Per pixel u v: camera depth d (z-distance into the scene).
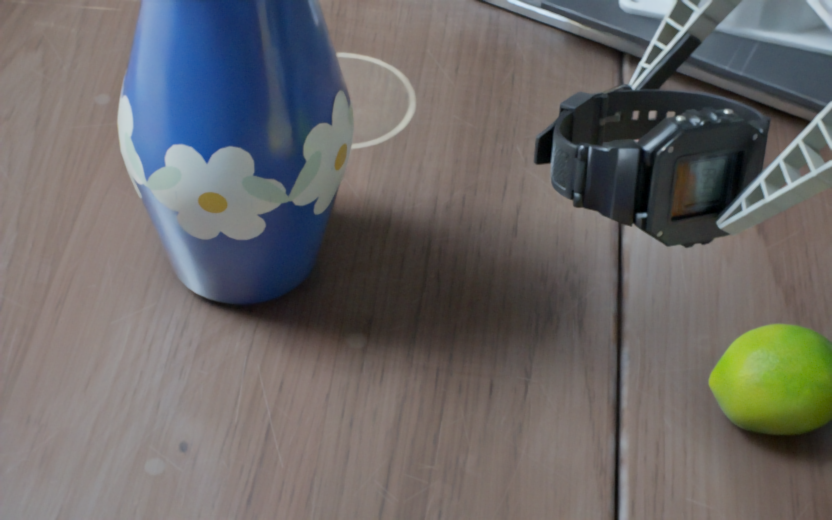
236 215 0.595
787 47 0.773
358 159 0.736
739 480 0.610
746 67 0.759
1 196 0.707
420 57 0.795
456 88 0.778
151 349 0.645
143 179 0.599
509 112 0.766
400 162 0.736
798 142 0.468
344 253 0.691
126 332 0.651
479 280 0.683
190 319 0.658
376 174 0.729
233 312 0.662
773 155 0.753
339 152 0.607
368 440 0.616
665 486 0.606
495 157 0.742
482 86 0.780
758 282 0.690
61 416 0.617
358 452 0.612
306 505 0.592
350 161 0.735
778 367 0.595
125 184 0.717
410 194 0.720
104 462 0.602
